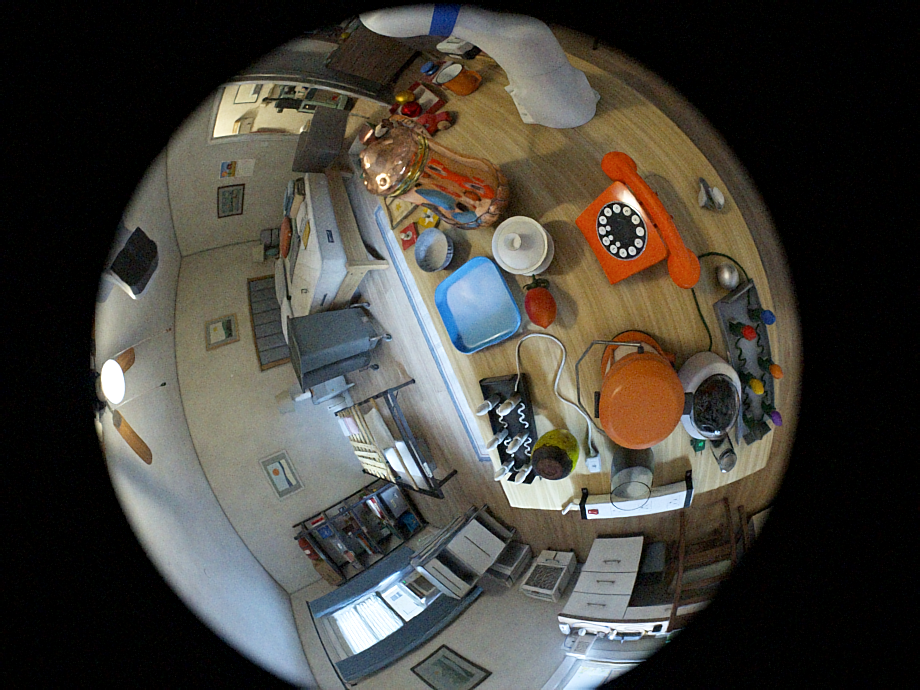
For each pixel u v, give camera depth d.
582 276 0.301
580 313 0.323
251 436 2.024
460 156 0.213
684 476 0.206
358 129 1.538
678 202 0.132
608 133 0.150
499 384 0.471
